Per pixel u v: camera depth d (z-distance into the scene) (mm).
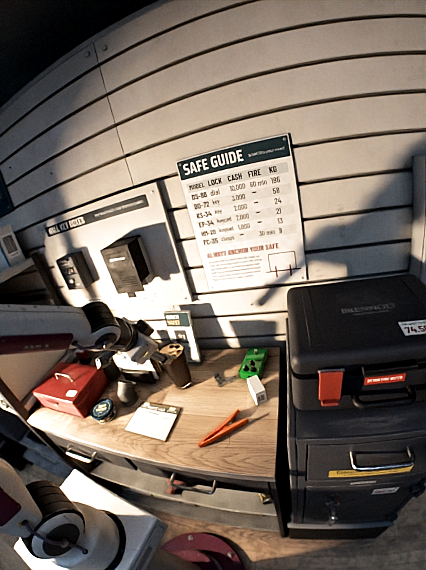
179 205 723
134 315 977
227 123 596
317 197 617
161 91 581
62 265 847
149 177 704
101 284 920
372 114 487
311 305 526
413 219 561
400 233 595
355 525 618
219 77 536
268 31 456
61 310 355
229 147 610
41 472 1333
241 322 862
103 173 731
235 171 635
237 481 547
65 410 754
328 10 394
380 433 365
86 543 305
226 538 880
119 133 660
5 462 274
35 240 937
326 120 525
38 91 640
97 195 772
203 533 891
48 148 731
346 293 531
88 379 792
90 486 506
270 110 556
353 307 479
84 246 857
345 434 389
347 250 659
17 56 845
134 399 768
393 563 558
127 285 765
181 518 1007
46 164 761
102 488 500
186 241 772
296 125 549
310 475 474
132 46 541
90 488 501
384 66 424
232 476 501
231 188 658
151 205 723
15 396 748
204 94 564
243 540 856
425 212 497
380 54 419
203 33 488
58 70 596
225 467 512
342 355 382
